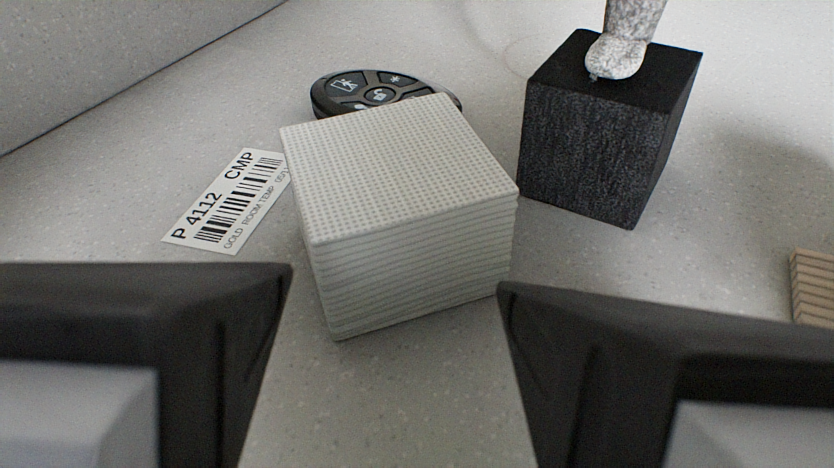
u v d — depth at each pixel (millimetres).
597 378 56
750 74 231
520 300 86
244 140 205
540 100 152
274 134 208
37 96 205
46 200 183
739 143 195
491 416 122
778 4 283
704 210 170
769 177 180
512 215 130
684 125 204
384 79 212
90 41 216
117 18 222
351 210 121
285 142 142
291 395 127
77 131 213
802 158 187
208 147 203
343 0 304
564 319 64
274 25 282
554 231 165
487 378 129
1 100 195
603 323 53
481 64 244
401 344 137
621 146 148
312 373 131
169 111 222
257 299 67
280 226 170
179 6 246
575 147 156
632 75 151
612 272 152
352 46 261
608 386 53
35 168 196
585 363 57
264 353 75
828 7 279
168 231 169
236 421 61
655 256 156
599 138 150
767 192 175
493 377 129
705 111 211
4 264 51
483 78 235
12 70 195
